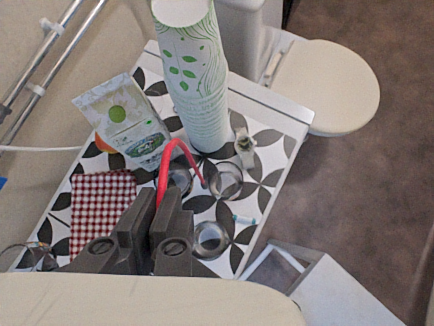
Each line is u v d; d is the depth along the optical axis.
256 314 0.057
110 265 0.095
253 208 0.519
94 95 0.304
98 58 0.609
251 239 0.509
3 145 0.441
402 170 1.373
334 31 1.573
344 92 1.004
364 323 0.527
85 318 0.055
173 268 0.089
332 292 0.542
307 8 1.616
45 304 0.058
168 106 0.574
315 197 1.363
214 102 0.353
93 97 0.306
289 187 1.379
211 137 0.466
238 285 0.064
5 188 0.525
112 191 0.529
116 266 0.099
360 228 1.319
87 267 0.089
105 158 0.554
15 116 0.476
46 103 0.529
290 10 1.151
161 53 0.277
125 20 0.632
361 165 1.389
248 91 0.577
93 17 0.493
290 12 1.161
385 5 1.602
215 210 0.522
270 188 0.527
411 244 1.291
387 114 1.444
